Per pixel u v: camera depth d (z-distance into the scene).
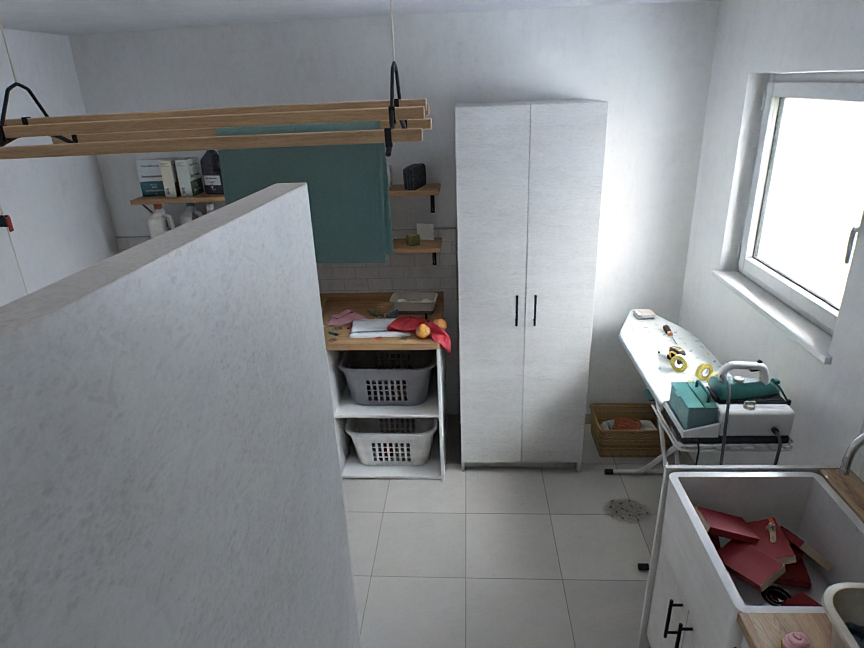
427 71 3.140
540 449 3.369
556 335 3.089
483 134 2.722
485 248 2.932
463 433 3.361
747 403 2.138
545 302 3.022
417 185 3.192
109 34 3.168
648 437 3.471
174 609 0.436
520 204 2.836
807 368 2.213
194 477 0.464
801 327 2.304
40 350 0.307
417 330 3.076
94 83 3.273
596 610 2.532
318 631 0.782
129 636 0.383
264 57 3.165
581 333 3.075
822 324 2.268
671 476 1.970
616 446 3.515
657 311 3.578
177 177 3.283
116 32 3.162
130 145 1.405
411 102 1.514
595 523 3.033
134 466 0.387
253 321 0.569
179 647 0.443
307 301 0.723
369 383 3.513
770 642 1.363
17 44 2.816
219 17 2.794
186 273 0.448
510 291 3.011
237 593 0.541
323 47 3.127
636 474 3.392
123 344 0.375
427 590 2.675
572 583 2.676
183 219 3.410
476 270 2.980
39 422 0.307
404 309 3.418
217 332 0.498
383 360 3.832
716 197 3.014
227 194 1.814
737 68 2.747
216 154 3.262
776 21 2.387
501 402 3.266
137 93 3.280
